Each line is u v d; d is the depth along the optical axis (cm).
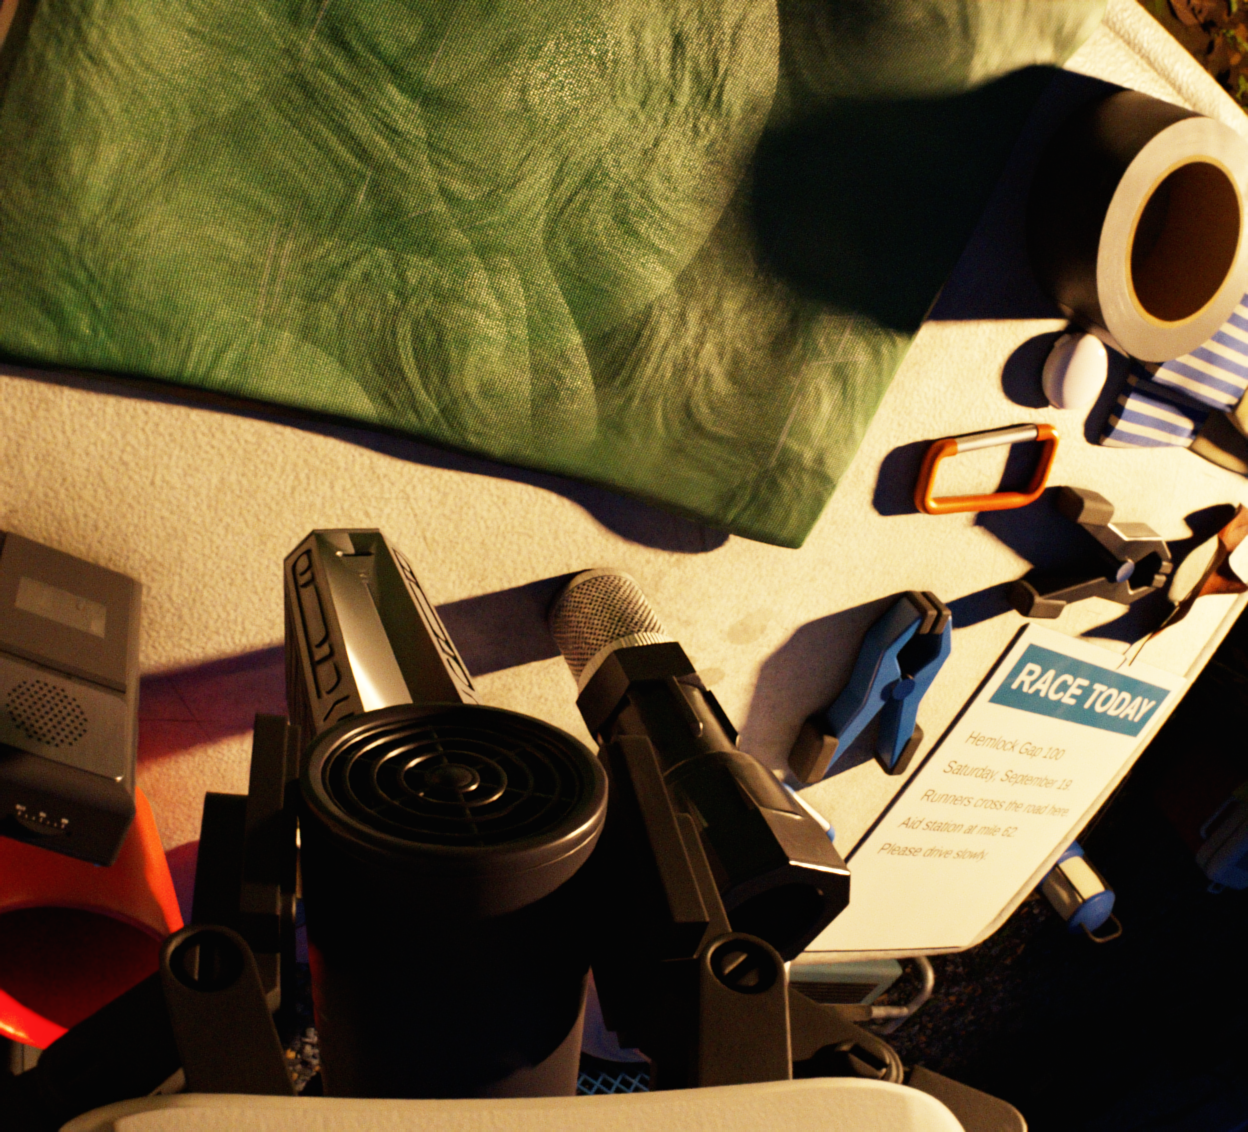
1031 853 72.7
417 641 20.1
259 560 38.3
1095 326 41.1
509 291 35.3
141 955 39.9
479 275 34.6
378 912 13.1
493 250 34.3
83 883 32.9
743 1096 9.8
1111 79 38.5
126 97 26.8
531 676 46.1
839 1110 9.8
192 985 11.0
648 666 38.5
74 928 40.7
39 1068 9.6
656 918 13.5
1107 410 49.4
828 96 34.2
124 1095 9.8
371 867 12.9
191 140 28.6
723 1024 12.2
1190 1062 364.5
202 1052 10.1
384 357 34.9
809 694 53.1
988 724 60.4
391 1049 13.8
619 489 41.4
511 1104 9.3
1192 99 40.3
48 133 26.3
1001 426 47.4
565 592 43.4
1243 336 46.8
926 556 50.5
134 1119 7.9
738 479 42.4
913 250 38.6
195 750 42.1
